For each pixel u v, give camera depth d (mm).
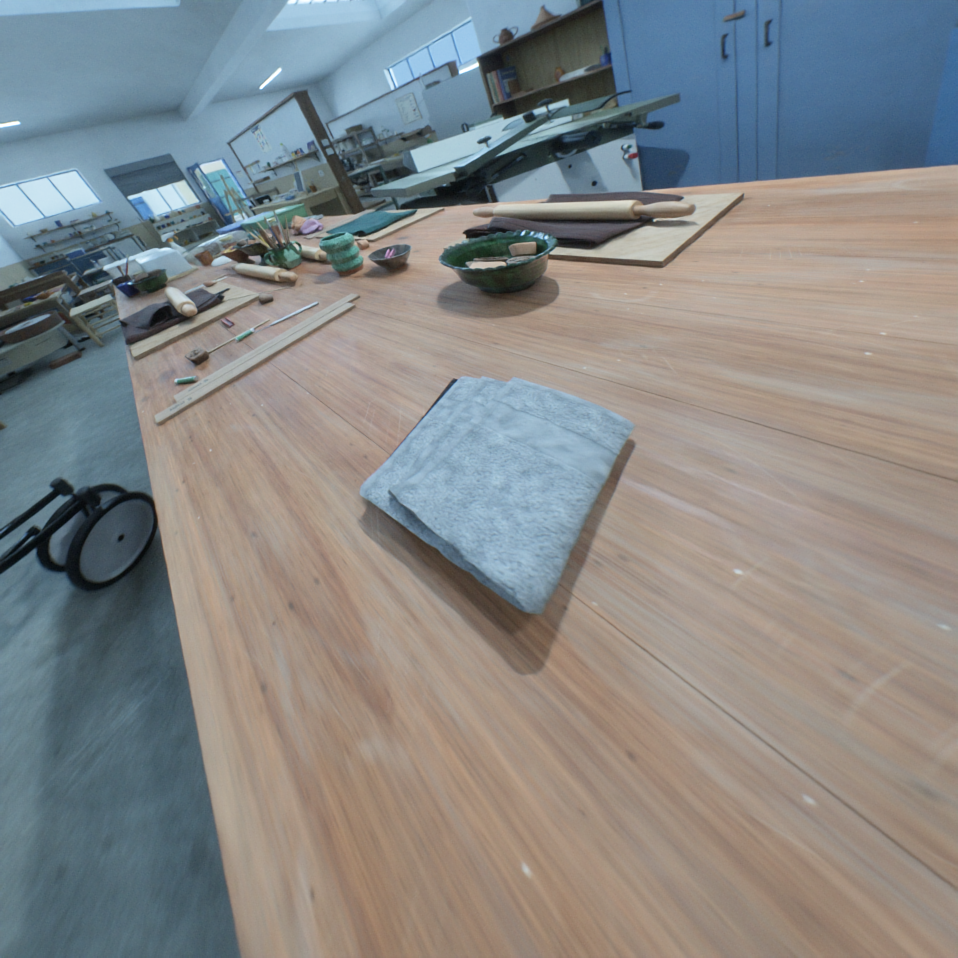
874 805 130
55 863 555
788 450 245
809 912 118
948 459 215
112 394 2099
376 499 276
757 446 253
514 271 512
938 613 165
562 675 181
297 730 191
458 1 6304
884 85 1390
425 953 130
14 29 3614
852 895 118
